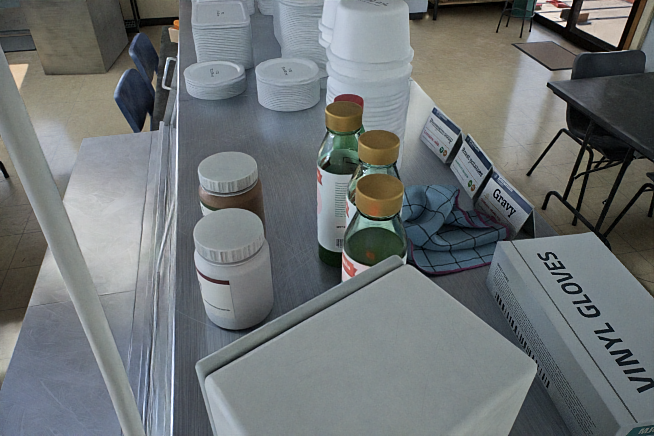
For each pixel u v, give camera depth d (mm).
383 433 253
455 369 283
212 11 1096
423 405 265
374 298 326
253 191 565
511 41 5428
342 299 328
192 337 506
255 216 487
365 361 287
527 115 3990
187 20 1368
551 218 2915
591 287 474
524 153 3511
